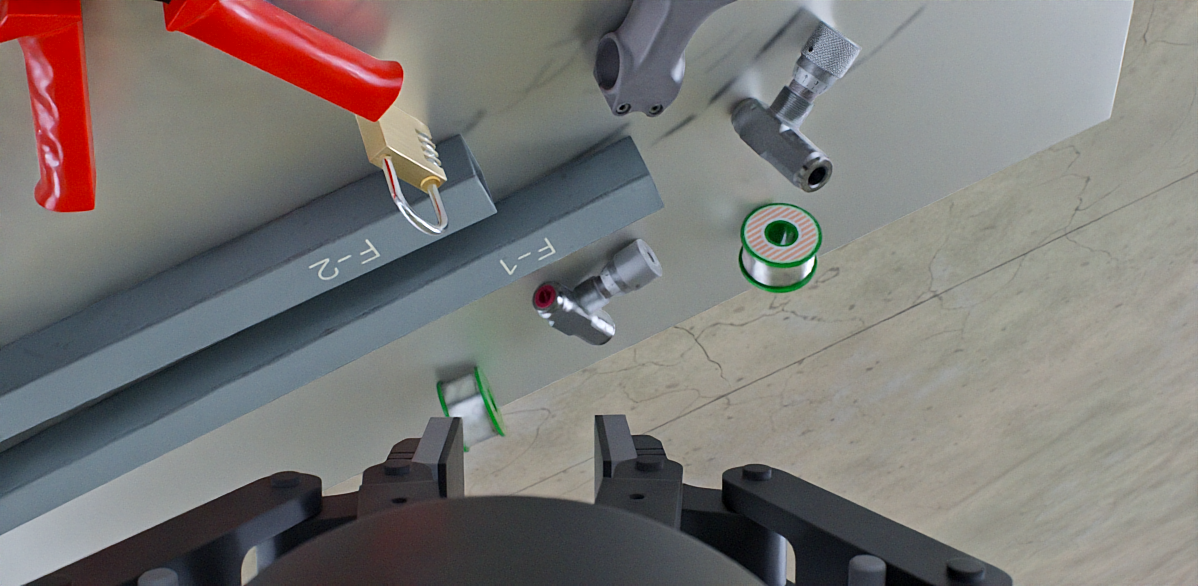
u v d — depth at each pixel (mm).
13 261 609
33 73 485
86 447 719
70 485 736
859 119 779
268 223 654
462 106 636
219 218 639
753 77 703
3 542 835
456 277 700
